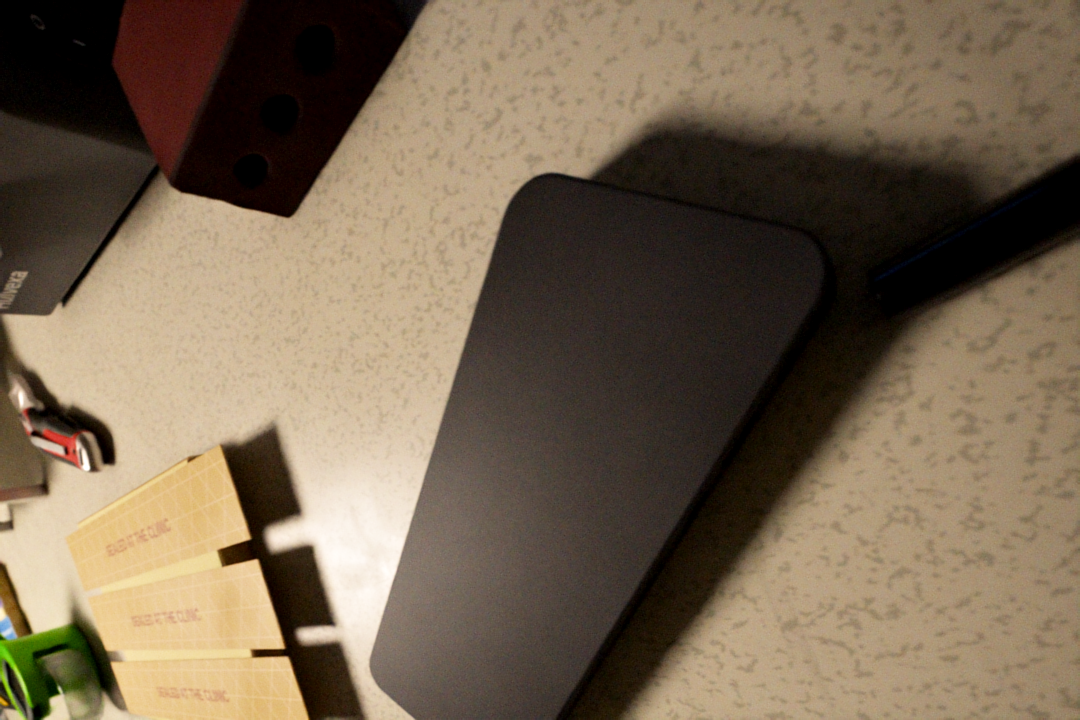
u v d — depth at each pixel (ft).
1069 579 0.365
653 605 0.552
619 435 0.459
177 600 1.118
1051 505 0.361
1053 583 0.370
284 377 0.814
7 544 2.143
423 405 0.665
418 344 0.644
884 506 0.415
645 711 0.591
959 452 0.381
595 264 0.433
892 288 0.351
